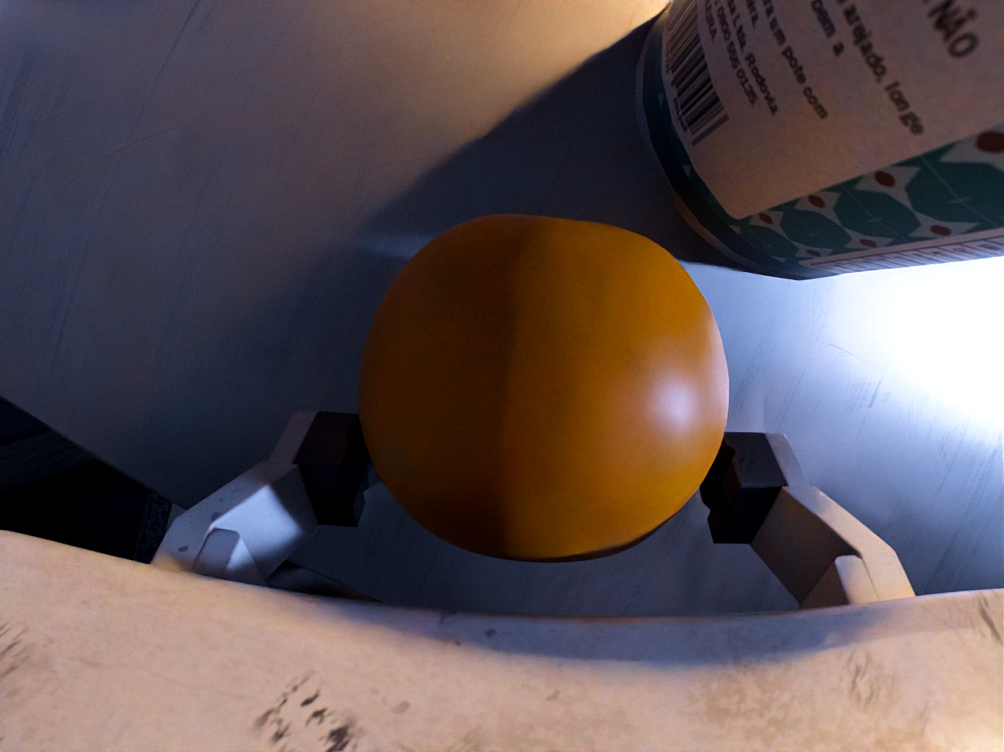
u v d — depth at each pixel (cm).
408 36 12.7
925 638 5.3
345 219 13.2
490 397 7.0
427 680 5.3
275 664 5.3
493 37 12.8
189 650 5.3
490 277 7.5
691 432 7.5
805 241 10.3
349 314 13.5
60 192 12.6
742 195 10.5
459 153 13.1
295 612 6.0
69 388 13.3
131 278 13.0
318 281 13.4
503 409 7.0
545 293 7.2
